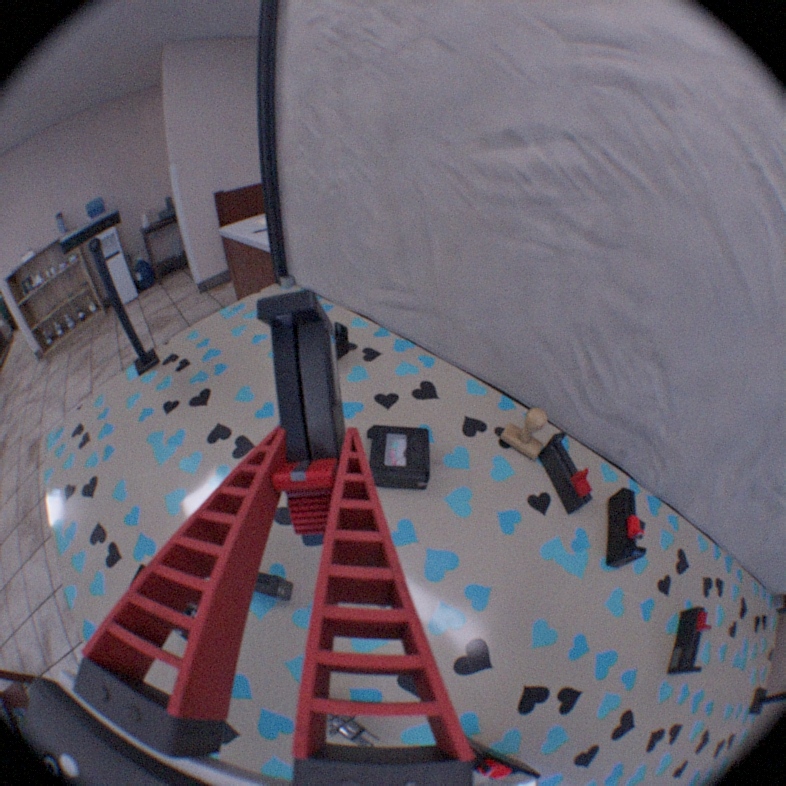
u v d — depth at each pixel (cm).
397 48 19.8
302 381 12.2
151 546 26.4
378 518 7.9
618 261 24.5
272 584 22.3
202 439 38.4
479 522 33.0
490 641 23.2
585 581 26.8
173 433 38.5
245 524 7.4
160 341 180.9
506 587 27.4
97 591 19.4
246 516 7.5
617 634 21.0
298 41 22.8
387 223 43.0
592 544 30.1
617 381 32.2
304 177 46.6
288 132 40.5
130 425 38.4
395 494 35.3
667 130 10.5
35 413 120.1
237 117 143.6
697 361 22.0
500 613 25.3
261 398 44.5
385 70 23.6
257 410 42.8
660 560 26.7
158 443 36.9
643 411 31.0
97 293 198.7
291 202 53.2
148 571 5.0
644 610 22.2
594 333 31.8
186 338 55.0
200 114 119.1
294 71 28.7
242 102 135.1
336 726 14.3
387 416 43.5
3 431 98.5
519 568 28.9
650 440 32.2
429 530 32.3
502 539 31.5
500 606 25.9
